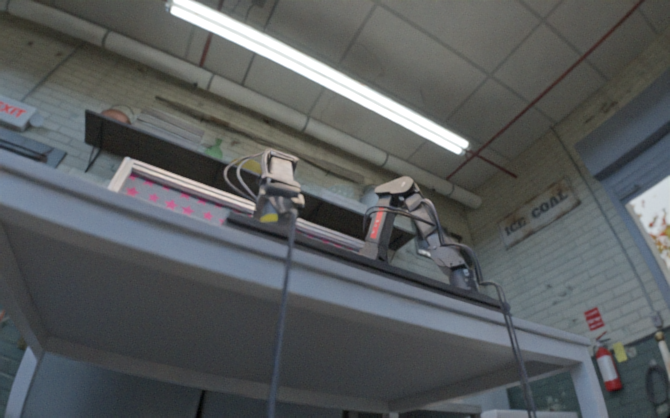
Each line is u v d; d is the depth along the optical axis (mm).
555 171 3157
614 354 2168
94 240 395
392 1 2529
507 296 3183
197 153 2251
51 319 769
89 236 389
